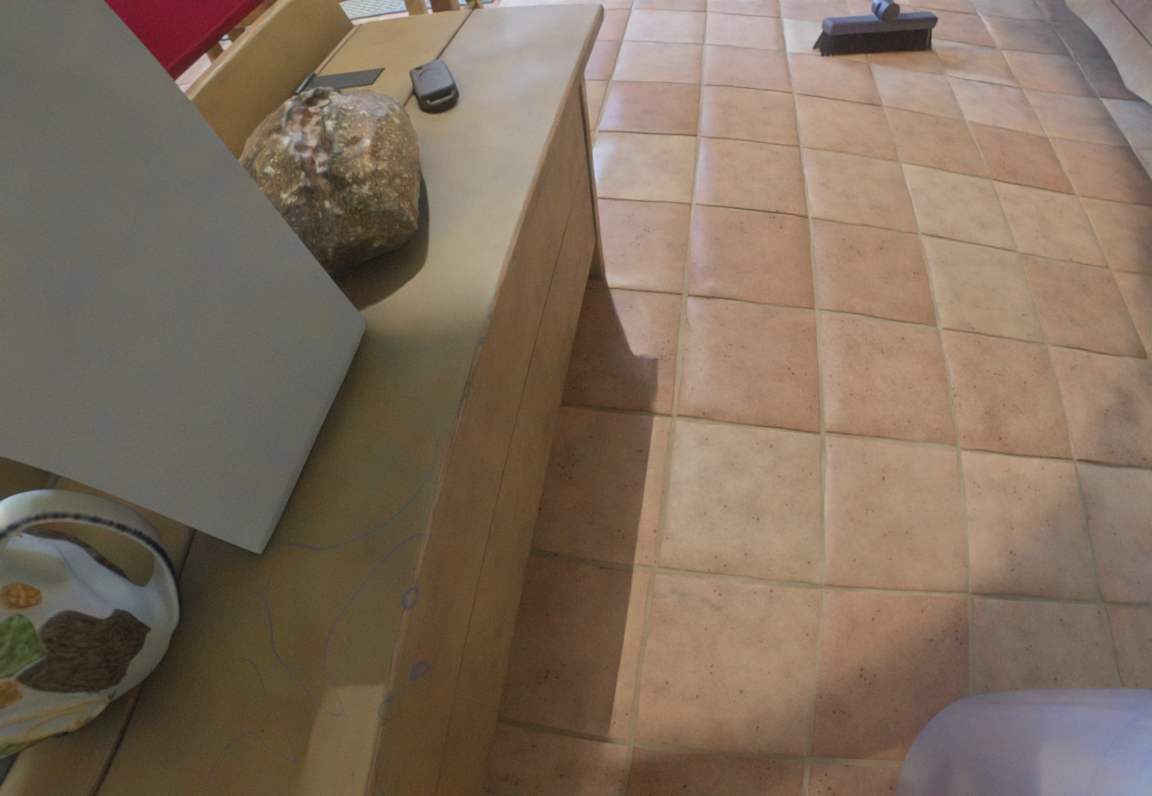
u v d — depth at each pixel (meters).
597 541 0.712
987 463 0.712
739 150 1.045
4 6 0.125
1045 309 0.826
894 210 0.949
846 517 0.699
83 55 0.141
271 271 0.236
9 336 0.137
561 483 0.753
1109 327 0.799
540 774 0.581
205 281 0.202
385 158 0.305
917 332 0.822
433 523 0.266
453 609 0.384
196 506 0.211
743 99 1.132
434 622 0.349
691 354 0.831
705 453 0.756
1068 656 0.577
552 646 0.654
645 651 0.646
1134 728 0.299
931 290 0.863
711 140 1.065
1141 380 0.747
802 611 0.649
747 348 0.829
